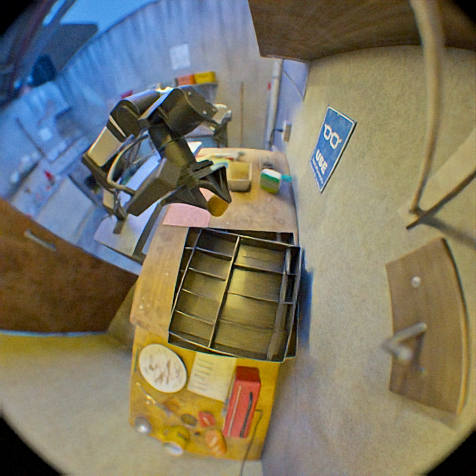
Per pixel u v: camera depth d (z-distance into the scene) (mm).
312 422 81
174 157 189
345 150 201
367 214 154
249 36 524
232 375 311
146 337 360
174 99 125
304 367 206
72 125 905
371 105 106
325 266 265
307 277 349
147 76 783
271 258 370
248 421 149
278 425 149
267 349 246
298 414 124
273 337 236
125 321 886
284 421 143
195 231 452
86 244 1299
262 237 454
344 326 151
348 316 151
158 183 120
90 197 1510
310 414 99
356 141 164
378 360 67
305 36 90
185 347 248
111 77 636
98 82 612
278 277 342
